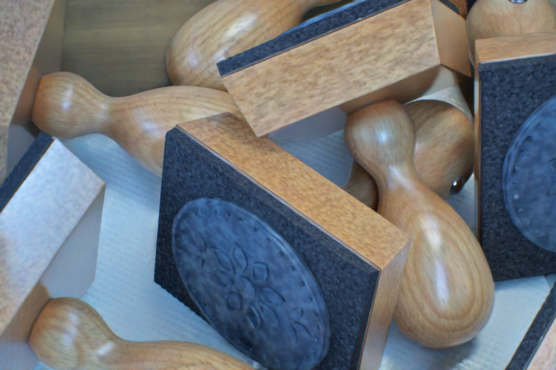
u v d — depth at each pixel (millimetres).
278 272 394
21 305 380
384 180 419
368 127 415
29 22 435
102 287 442
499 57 400
